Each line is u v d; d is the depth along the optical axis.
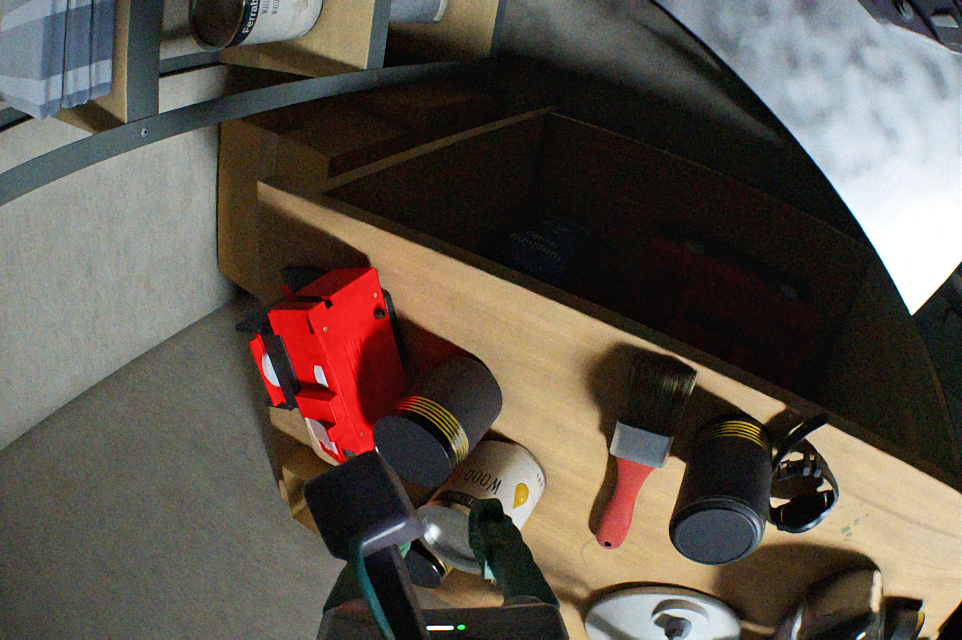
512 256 1.041
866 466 0.308
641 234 1.123
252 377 1.068
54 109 0.383
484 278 0.435
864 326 0.783
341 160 0.859
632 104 1.101
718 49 0.368
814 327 0.818
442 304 0.469
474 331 0.463
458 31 1.111
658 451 0.394
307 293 0.451
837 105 0.325
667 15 0.960
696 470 0.334
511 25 1.157
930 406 0.424
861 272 0.860
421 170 0.741
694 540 0.310
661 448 0.391
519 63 1.194
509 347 0.451
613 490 0.459
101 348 0.938
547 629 0.149
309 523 0.724
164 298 1.067
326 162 0.839
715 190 0.991
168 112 0.496
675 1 0.367
